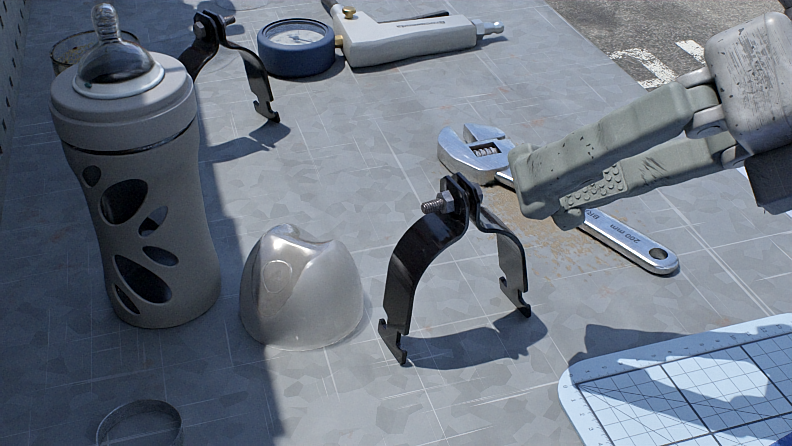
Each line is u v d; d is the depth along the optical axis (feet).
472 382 1.525
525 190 1.313
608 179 1.395
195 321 1.664
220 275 1.723
